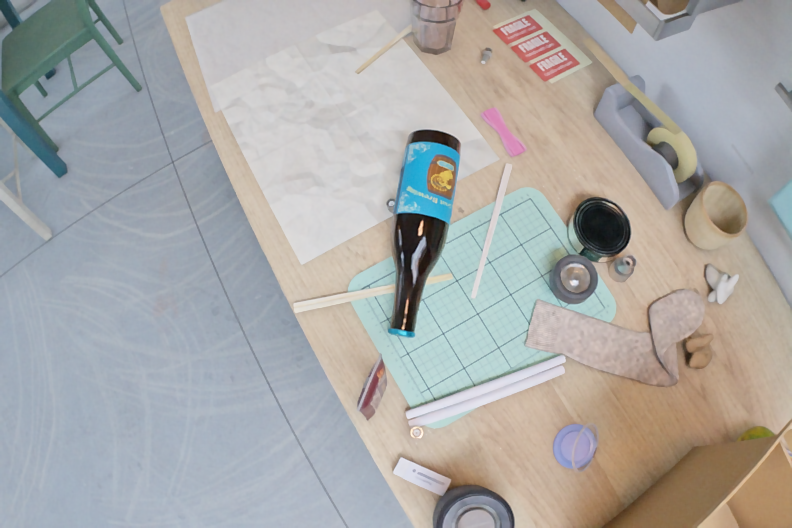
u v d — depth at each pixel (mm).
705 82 654
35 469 1381
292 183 739
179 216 1694
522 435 623
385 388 604
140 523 1348
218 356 1536
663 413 626
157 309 1585
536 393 640
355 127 770
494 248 702
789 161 565
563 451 611
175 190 1728
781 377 634
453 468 610
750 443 465
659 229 715
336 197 731
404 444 621
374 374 498
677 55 678
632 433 619
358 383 647
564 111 782
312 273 695
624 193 734
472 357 653
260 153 757
